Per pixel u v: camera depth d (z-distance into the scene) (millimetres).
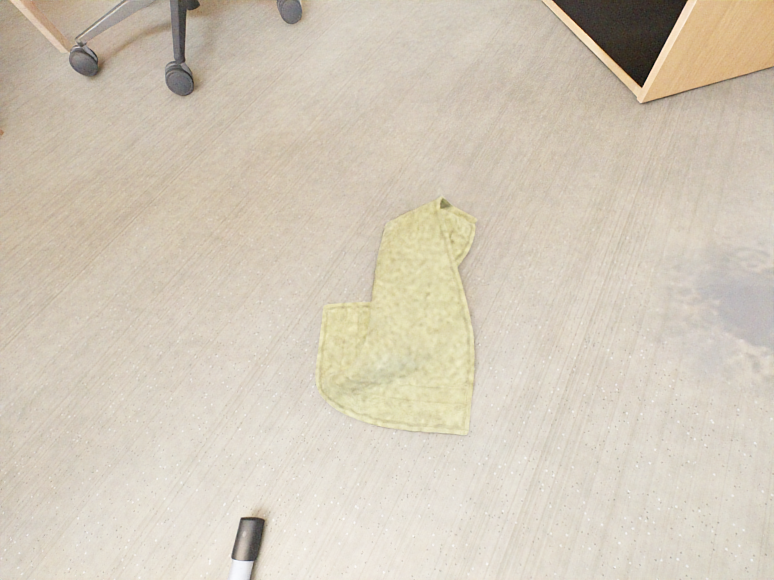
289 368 535
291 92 858
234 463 482
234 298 606
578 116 695
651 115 671
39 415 554
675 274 522
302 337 555
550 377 479
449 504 428
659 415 441
